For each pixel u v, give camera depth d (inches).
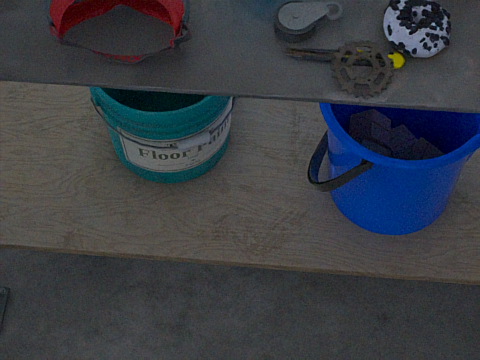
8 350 77.73
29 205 73.82
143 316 78.93
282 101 77.85
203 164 73.66
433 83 48.56
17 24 50.53
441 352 77.26
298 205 73.56
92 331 78.39
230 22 50.43
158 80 48.83
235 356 77.29
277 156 75.54
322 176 74.68
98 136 76.55
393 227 71.23
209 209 73.49
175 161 71.76
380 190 67.01
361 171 63.87
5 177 74.95
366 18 50.46
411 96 48.22
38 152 75.94
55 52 49.69
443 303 79.15
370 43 48.77
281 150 75.78
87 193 74.23
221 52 49.57
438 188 67.41
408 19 48.90
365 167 63.42
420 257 71.49
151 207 73.62
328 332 78.13
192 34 50.11
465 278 70.69
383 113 75.08
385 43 49.72
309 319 78.65
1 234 72.73
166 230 72.73
